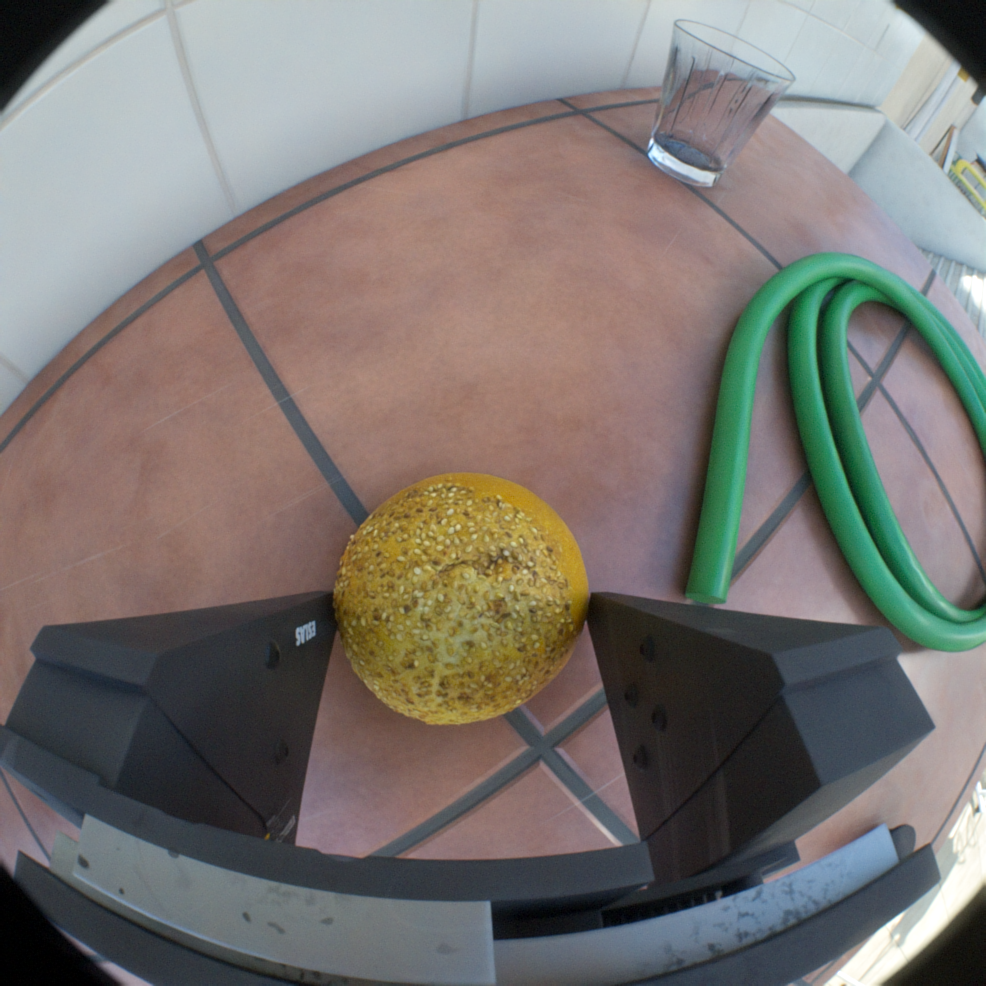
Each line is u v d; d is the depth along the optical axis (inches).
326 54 5.56
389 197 7.92
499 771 5.29
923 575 6.06
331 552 5.92
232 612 3.21
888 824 5.11
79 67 2.32
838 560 6.59
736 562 6.40
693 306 7.76
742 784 2.04
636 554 6.30
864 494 6.61
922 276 10.00
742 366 6.78
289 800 3.08
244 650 2.79
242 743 2.52
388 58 6.42
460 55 7.22
